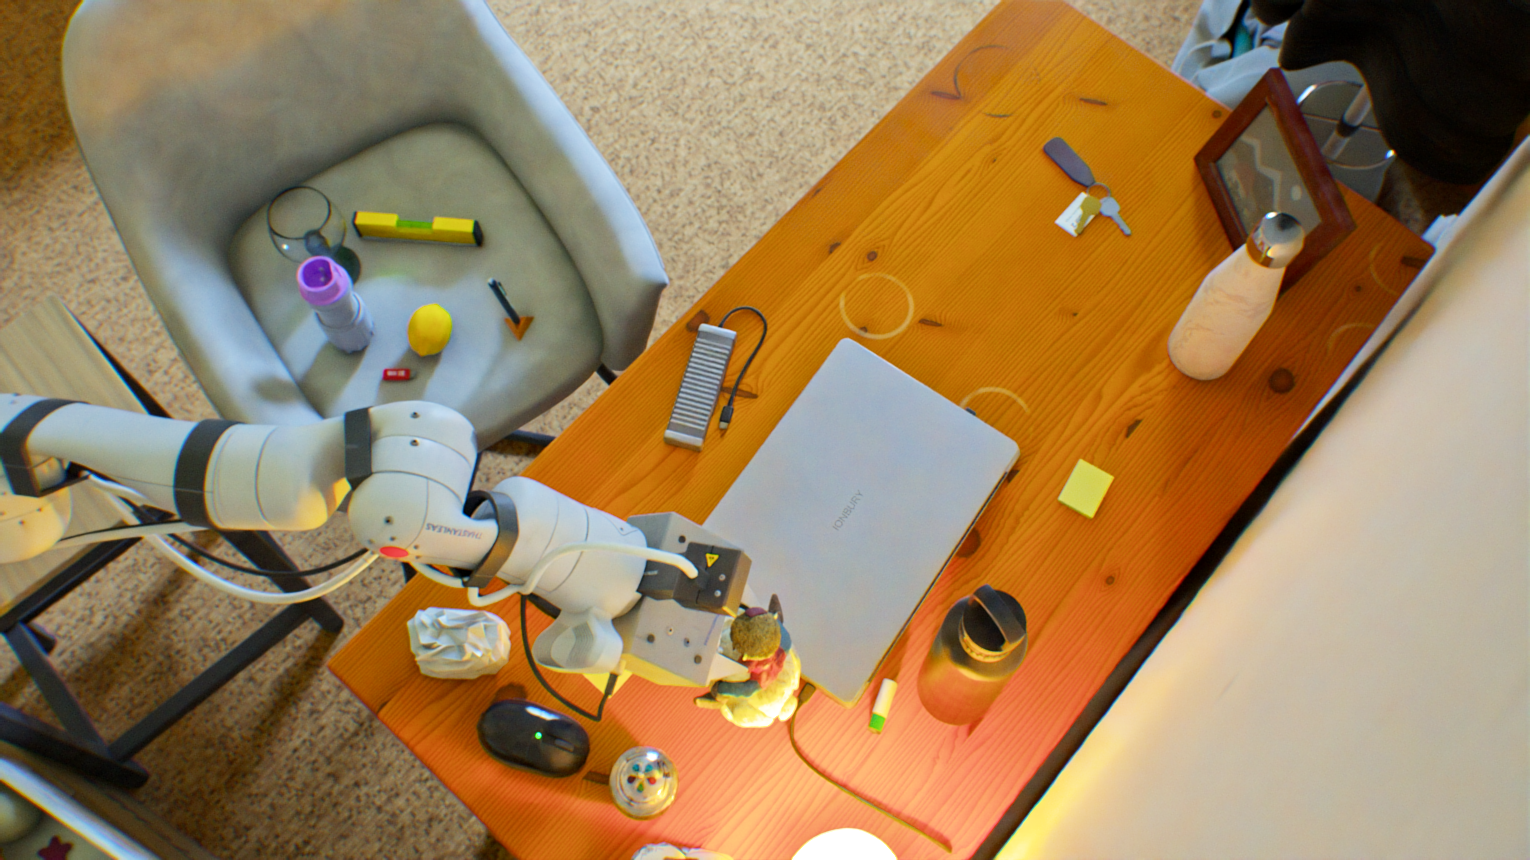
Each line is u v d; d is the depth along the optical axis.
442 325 1.732
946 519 1.383
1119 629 1.358
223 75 1.711
